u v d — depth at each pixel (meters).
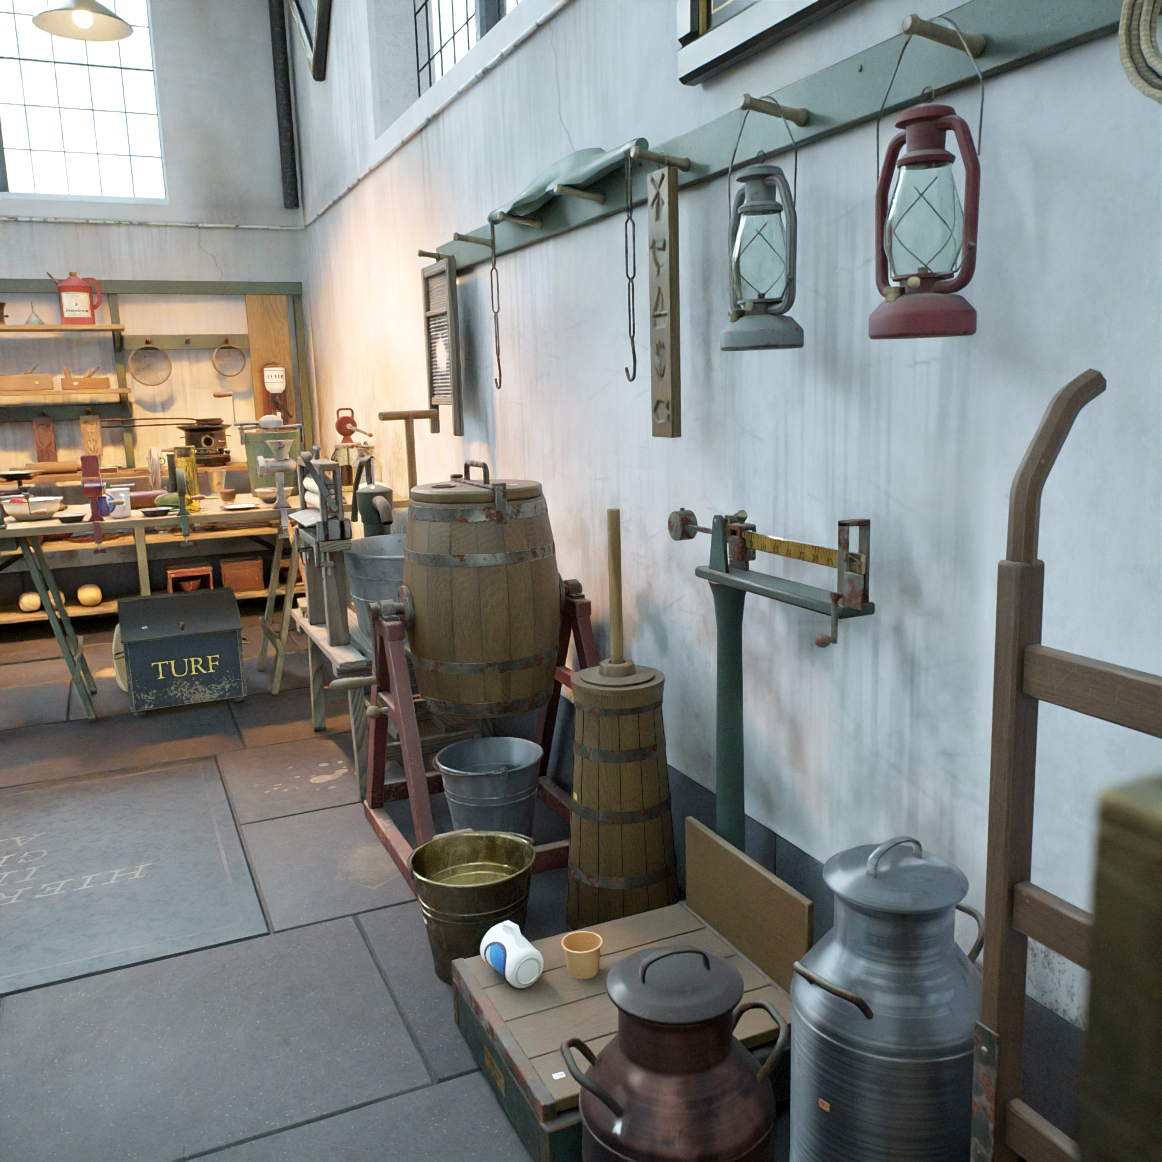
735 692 1.977
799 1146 1.494
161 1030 1.989
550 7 2.633
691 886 2.064
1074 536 1.351
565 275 2.715
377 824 2.807
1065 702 1.101
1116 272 1.257
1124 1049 0.130
